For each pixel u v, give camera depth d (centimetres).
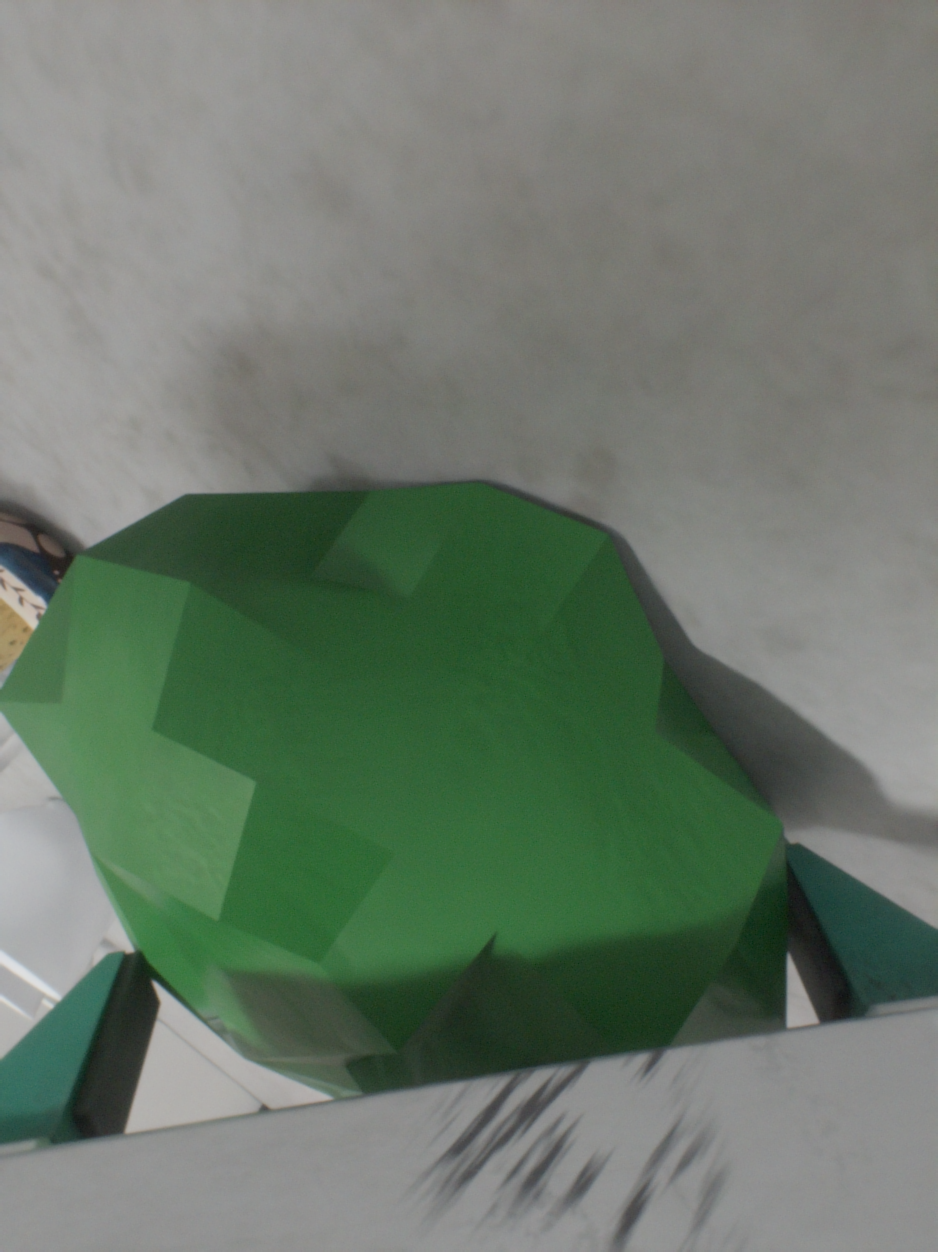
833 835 14.6
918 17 6.9
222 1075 102.6
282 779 10.3
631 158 8.6
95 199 12.6
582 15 8.0
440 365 11.6
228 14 9.6
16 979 45.0
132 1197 8.0
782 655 12.3
